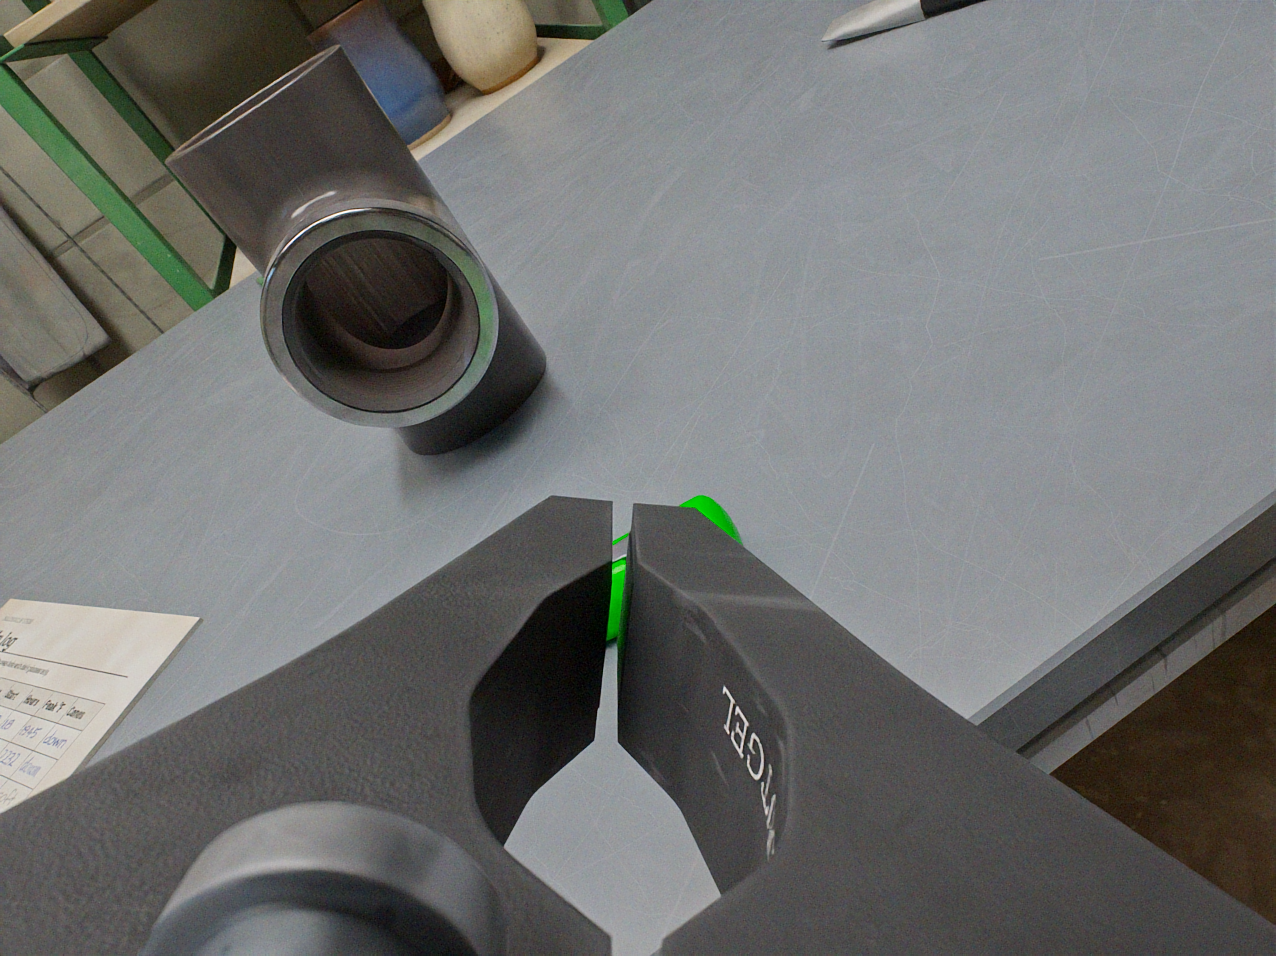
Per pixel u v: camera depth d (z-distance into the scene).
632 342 0.352
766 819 0.074
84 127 1.228
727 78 0.549
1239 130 0.262
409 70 0.938
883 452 0.235
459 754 0.062
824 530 0.225
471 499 0.323
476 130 0.809
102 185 0.817
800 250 0.340
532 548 0.099
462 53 0.956
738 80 0.535
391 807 0.056
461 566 0.092
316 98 0.282
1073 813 0.062
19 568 0.521
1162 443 0.194
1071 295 0.244
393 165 0.307
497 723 0.079
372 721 0.065
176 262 0.870
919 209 0.319
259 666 0.309
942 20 0.444
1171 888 0.056
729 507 0.249
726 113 0.501
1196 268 0.228
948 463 0.221
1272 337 0.201
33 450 0.732
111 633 0.384
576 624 0.095
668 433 0.292
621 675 0.105
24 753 0.342
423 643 0.076
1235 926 0.053
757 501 0.245
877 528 0.216
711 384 0.301
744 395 0.286
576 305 0.406
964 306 0.264
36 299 1.200
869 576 0.207
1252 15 0.305
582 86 0.730
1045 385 0.224
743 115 0.485
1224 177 0.249
